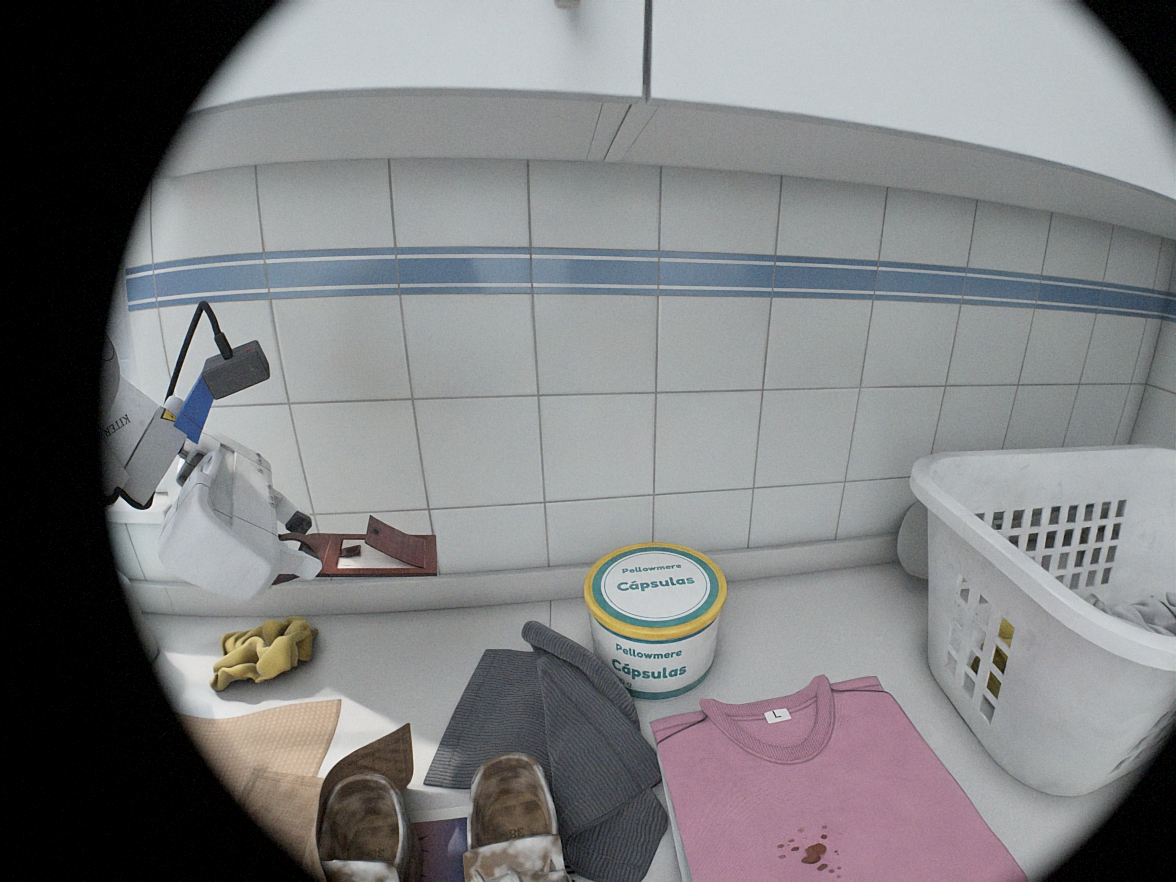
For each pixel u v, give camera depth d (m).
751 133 0.382
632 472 0.690
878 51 0.270
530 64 0.239
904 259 0.671
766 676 0.597
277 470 0.586
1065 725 0.388
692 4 0.244
